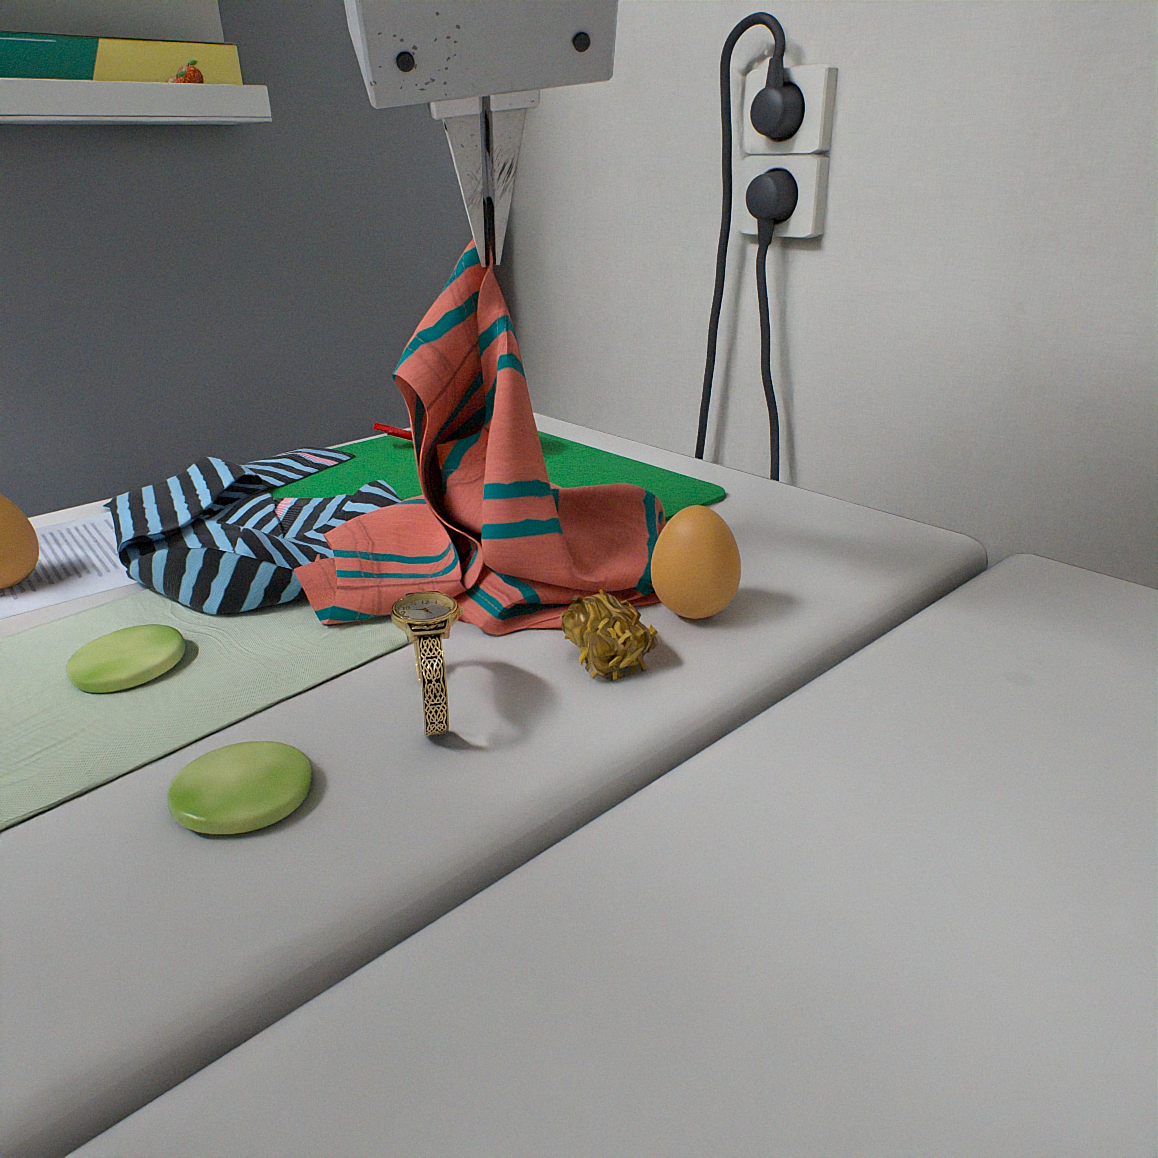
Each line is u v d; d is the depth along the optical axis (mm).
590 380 931
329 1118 213
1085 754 333
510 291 983
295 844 297
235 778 316
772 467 755
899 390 679
